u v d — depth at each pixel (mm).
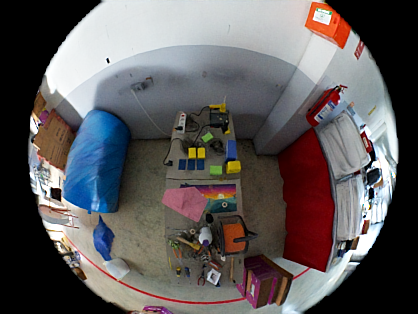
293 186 1215
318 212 718
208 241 451
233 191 802
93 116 797
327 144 763
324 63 340
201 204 740
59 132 580
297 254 751
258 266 757
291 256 822
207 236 497
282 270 528
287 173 1412
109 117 970
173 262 507
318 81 476
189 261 529
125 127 1242
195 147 943
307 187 946
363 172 709
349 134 460
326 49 247
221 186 813
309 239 690
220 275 477
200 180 824
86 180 594
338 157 609
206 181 825
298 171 1189
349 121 441
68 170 443
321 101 546
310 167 985
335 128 635
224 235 475
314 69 464
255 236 398
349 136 462
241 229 505
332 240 367
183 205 728
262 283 450
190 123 1055
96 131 803
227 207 745
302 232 829
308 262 495
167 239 596
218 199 769
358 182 346
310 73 524
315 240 592
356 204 278
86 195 545
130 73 677
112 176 959
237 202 767
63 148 721
